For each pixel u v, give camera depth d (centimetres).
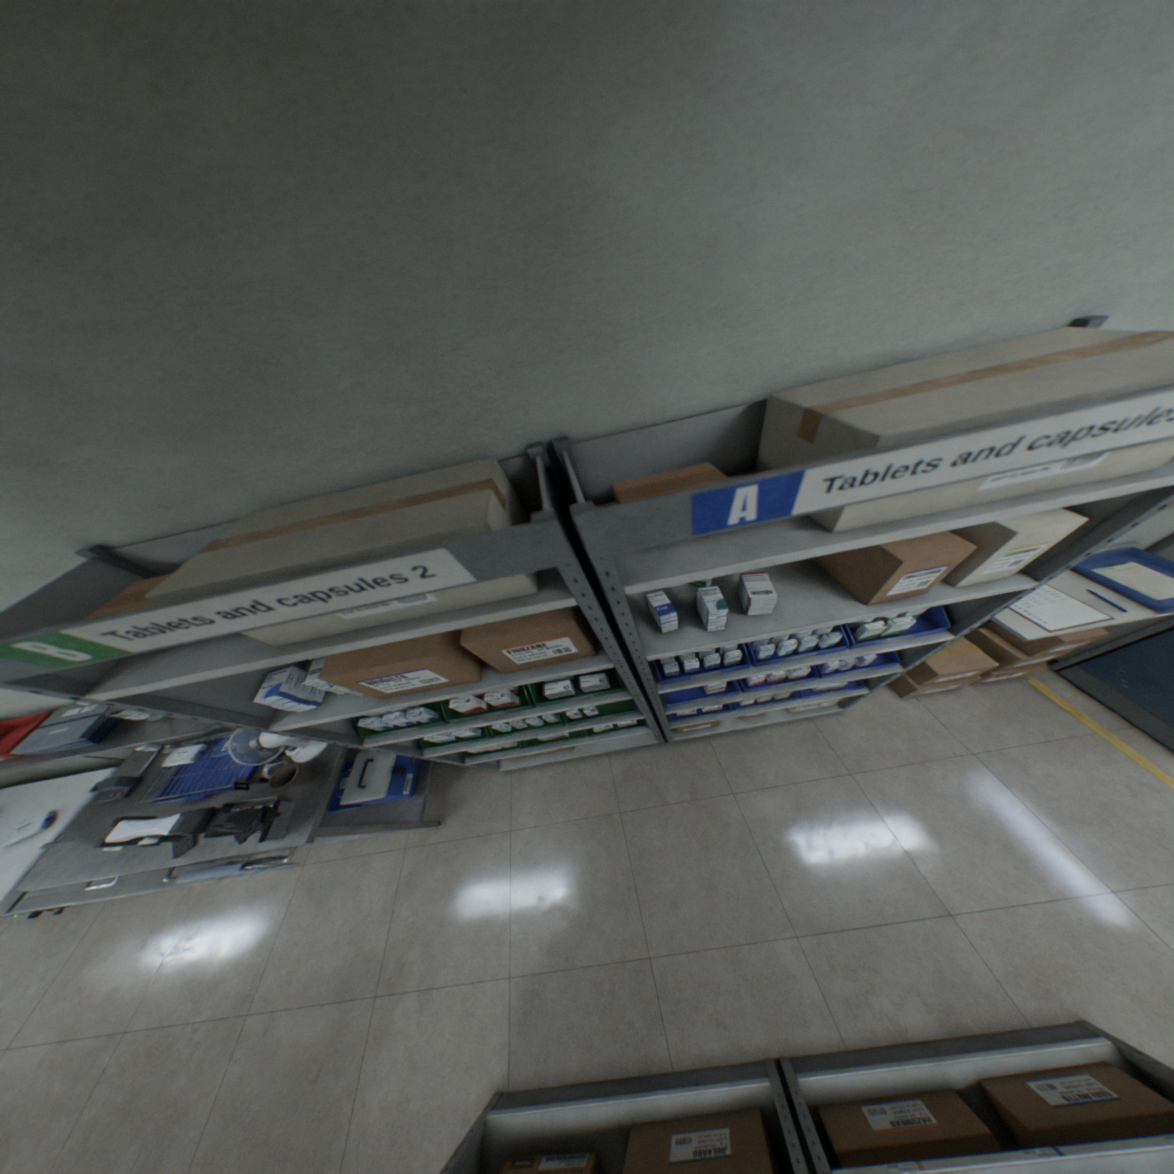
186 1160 123.5
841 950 130.9
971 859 142.2
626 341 54.2
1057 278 55.1
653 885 154.8
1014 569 78.2
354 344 49.8
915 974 123.6
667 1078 115.5
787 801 168.4
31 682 57.8
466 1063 127.8
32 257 39.1
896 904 136.9
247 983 156.1
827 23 33.9
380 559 43.5
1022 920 128.1
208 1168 121.3
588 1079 120.2
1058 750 163.3
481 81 33.9
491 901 161.4
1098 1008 112.0
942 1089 100.4
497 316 49.4
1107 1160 73.7
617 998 132.5
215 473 62.6
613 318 51.4
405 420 59.5
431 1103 122.7
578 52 33.3
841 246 48.1
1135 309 60.9
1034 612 125.2
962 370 52.3
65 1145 131.2
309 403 55.3
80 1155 128.8
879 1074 104.0
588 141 37.8
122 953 173.6
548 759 193.3
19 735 121.7
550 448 67.6
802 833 158.4
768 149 40.0
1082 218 49.2
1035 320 60.1
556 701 110.4
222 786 138.1
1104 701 172.0
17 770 175.5
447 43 32.0
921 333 59.3
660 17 32.4
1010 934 126.2
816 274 50.4
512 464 68.3
